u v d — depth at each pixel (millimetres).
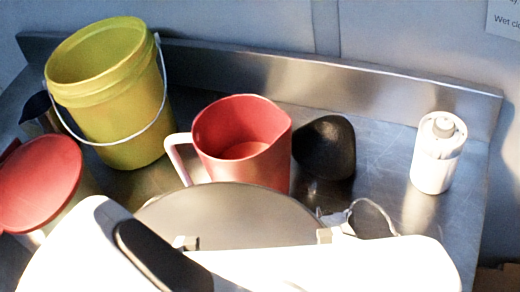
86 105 542
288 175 528
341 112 681
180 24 713
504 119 571
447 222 517
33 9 848
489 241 809
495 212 734
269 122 527
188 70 758
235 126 549
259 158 452
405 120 635
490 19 461
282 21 624
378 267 187
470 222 509
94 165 693
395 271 185
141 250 101
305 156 560
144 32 572
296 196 588
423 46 551
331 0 557
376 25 560
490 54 505
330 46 619
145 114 608
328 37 608
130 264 93
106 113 566
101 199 108
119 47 665
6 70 1147
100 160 698
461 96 552
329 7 567
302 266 196
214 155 550
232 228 306
